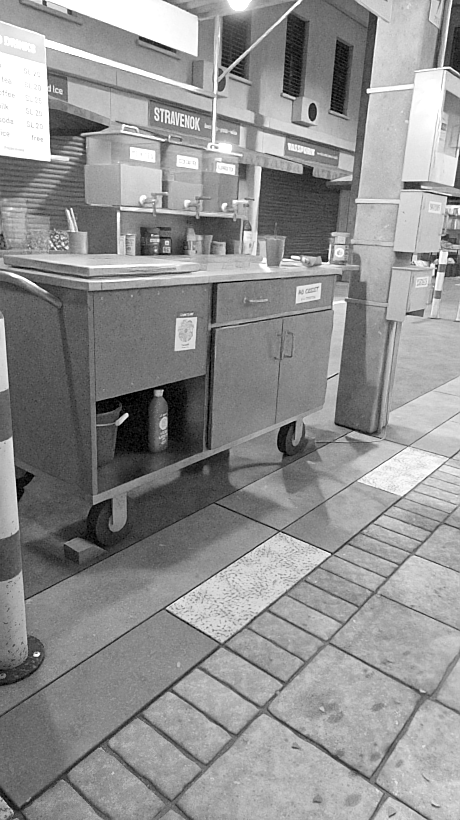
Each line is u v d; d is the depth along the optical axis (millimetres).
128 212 2574
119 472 1933
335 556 1975
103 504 1890
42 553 1889
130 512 1987
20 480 2315
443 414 3567
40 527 2045
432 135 2589
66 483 1836
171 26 2664
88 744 1214
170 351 1881
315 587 1799
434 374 4573
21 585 1366
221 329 2031
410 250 2769
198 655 1479
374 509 2304
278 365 2378
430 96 2561
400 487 2516
